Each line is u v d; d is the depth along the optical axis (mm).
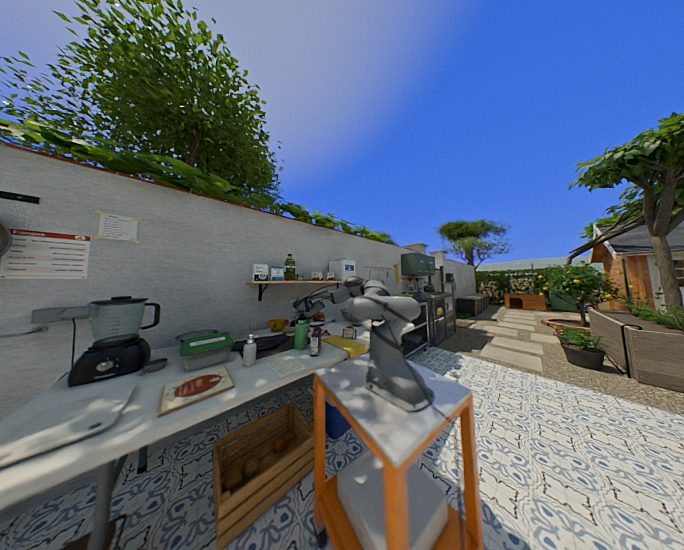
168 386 563
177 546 571
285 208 1431
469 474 496
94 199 816
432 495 520
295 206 1435
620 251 3969
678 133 1579
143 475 782
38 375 695
